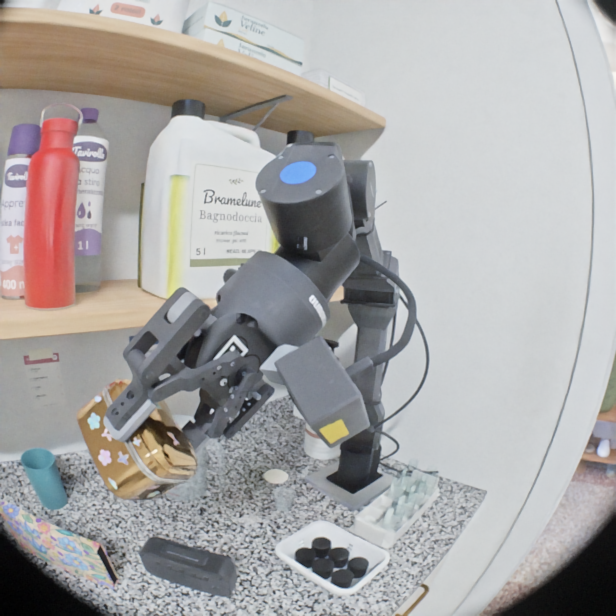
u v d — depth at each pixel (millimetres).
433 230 694
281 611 315
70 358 553
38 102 448
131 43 361
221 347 230
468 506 539
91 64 398
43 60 342
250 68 479
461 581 581
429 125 681
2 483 399
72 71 405
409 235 732
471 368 639
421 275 716
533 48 491
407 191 730
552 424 508
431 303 702
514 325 579
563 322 509
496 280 605
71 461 527
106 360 608
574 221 490
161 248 464
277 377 236
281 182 232
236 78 514
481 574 547
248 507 565
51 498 412
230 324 230
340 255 272
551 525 1145
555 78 474
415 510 524
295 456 760
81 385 569
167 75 484
